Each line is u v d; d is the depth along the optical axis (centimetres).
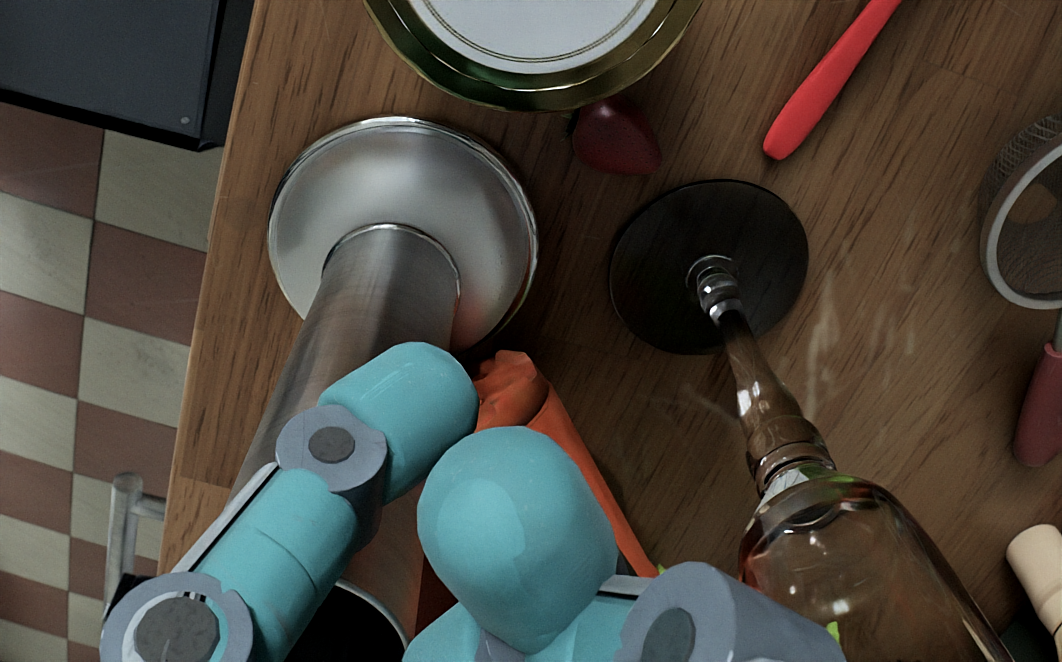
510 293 24.7
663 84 24.7
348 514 10.6
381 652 13.3
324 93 24.5
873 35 23.4
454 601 18.2
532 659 9.1
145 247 128.8
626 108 23.0
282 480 10.6
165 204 126.0
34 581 160.0
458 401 12.6
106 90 91.7
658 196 26.1
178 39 89.8
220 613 8.6
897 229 26.9
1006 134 25.7
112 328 134.6
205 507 30.8
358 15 23.6
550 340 28.1
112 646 8.0
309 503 10.3
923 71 24.8
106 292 131.9
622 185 25.9
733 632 6.9
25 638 168.1
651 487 30.9
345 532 10.4
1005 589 34.9
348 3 23.5
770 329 28.2
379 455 11.2
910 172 26.1
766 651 6.9
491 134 25.1
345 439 11.3
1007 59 24.7
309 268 23.4
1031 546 32.4
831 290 27.7
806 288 27.6
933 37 24.4
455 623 10.5
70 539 154.6
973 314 28.4
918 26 24.2
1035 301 25.1
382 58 24.1
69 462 146.3
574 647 8.5
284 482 10.5
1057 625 29.3
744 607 7.1
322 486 10.6
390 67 24.2
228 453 29.7
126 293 132.0
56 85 91.3
